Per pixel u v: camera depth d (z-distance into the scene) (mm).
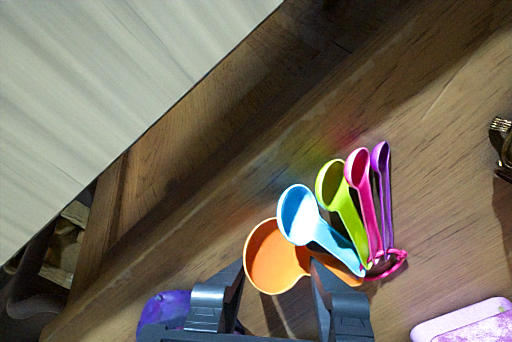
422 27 198
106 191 489
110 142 186
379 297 342
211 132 349
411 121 233
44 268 1207
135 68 166
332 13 298
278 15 393
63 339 324
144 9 152
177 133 415
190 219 259
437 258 318
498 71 219
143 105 176
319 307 244
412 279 332
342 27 273
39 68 161
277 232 273
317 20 311
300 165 243
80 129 180
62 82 166
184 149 372
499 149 254
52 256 1220
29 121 174
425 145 245
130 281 290
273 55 347
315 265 256
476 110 233
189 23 157
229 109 345
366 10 261
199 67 169
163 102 177
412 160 251
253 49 388
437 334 360
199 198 260
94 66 163
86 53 159
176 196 320
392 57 206
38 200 201
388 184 255
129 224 381
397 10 234
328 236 271
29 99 168
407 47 204
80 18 151
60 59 160
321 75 257
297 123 225
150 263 281
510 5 197
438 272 330
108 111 176
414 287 339
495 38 207
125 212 410
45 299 443
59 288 534
